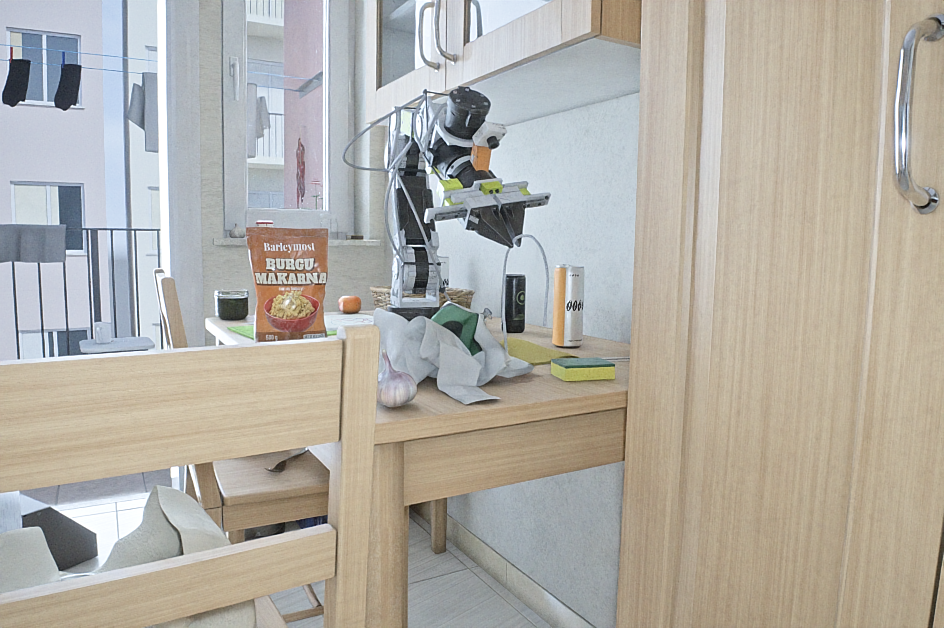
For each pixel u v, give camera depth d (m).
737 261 0.628
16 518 1.407
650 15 0.708
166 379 0.445
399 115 1.182
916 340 0.486
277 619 0.831
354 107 2.504
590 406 0.863
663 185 0.705
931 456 0.479
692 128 0.672
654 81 0.709
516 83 1.234
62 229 3.084
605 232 1.392
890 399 0.505
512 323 1.437
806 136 0.559
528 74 1.166
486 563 1.875
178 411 0.454
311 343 0.500
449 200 0.902
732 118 0.625
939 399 0.473
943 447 0.471
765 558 0.612
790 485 0.587
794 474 0.583
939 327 0.471
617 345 1.288
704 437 0.673
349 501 0.546
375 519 0.751
